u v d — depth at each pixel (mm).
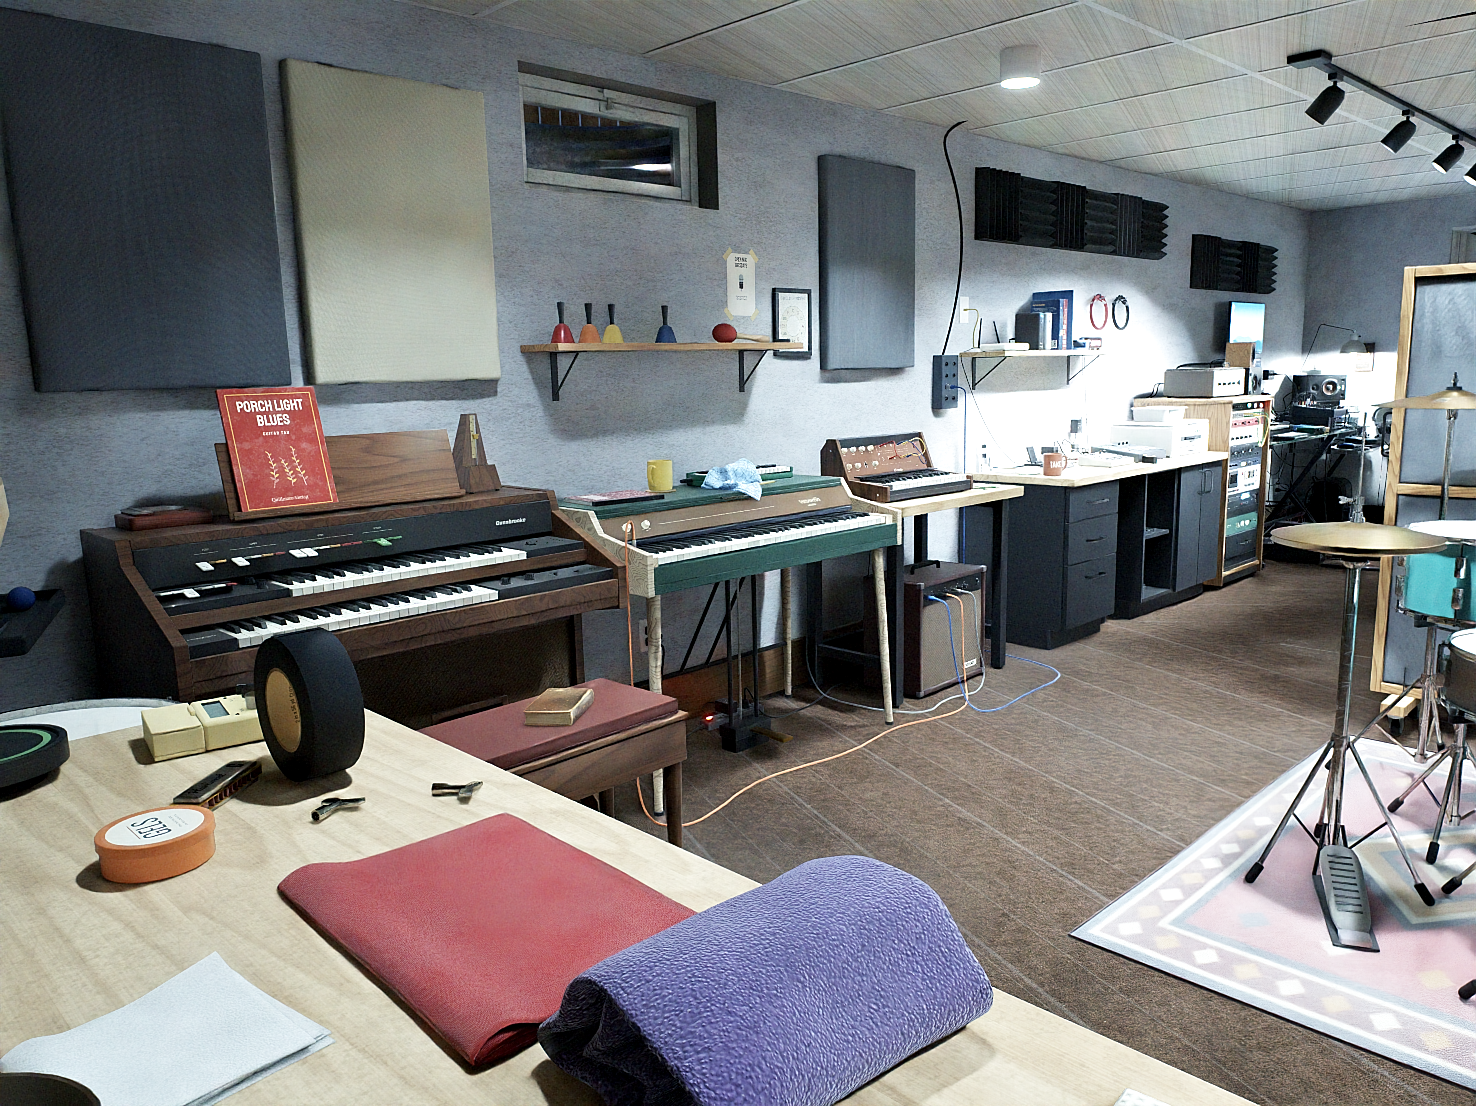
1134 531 5228
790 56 3545
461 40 3061
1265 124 4778
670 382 3736
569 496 3491
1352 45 3575
